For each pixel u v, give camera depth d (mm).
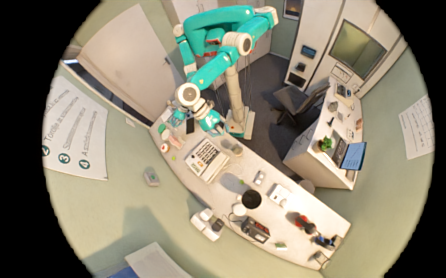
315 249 319
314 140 710
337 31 385
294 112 1130
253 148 1500
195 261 156
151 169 405
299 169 1125
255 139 1542
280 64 2177
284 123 1582
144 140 556
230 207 496
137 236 106
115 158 217
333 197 701
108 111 295
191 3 462
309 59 1039
